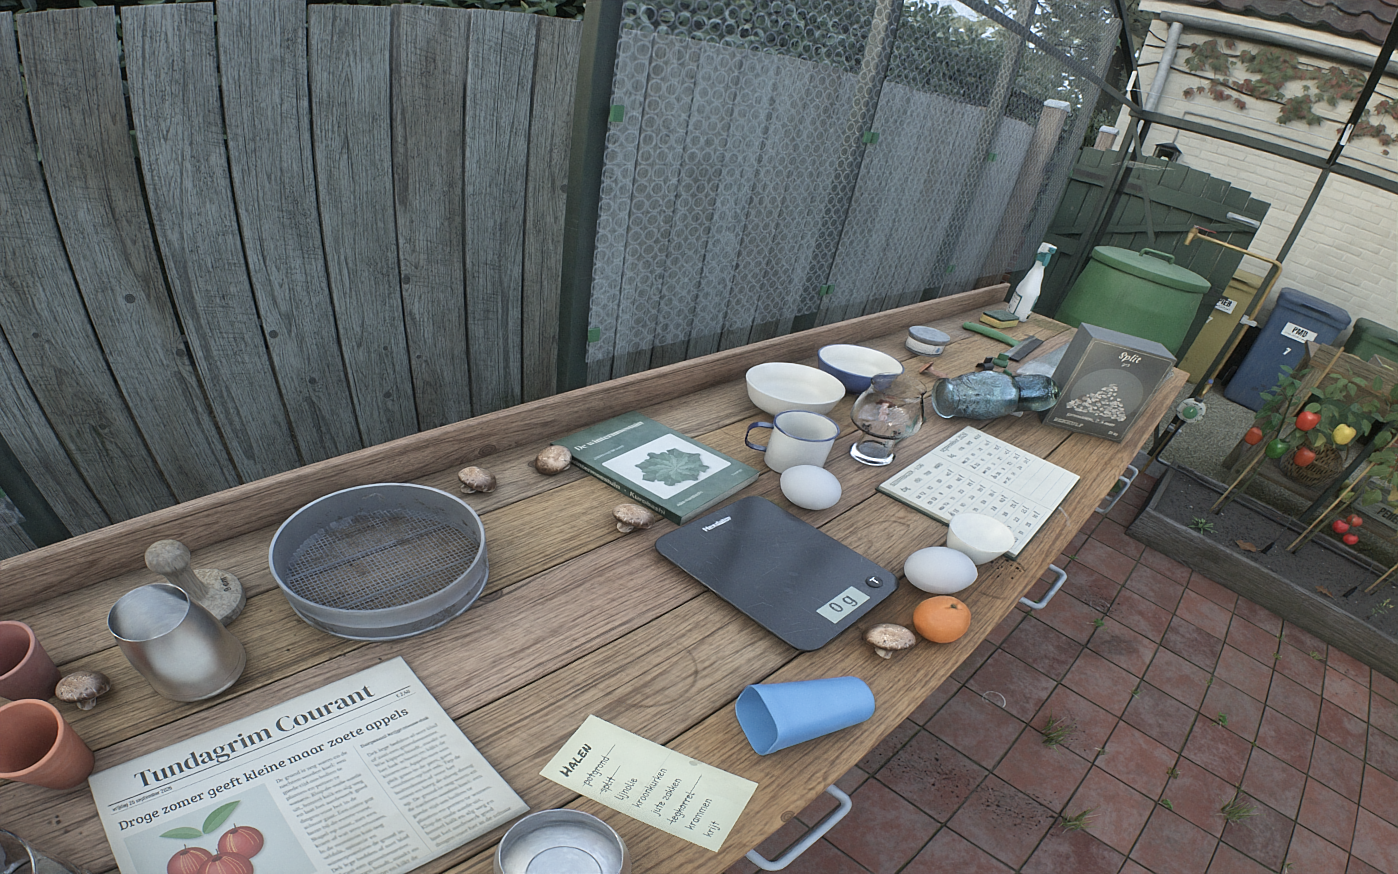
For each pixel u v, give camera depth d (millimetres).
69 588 499
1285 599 1709
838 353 1134
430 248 1259
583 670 535
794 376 1031
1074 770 1233
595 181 728
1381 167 2559
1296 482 2200
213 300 1016
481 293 1416
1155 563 1971
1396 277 2775
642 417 905
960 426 1025
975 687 1464
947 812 1140
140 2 1487
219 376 1109
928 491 826
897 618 627
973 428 1003
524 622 576
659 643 572
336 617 503
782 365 1023
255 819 353
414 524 658
